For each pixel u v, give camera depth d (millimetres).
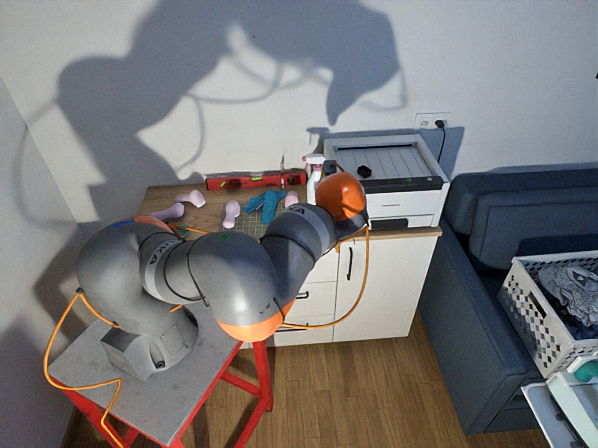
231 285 657
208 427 1740
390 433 1709
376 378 1899
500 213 1632
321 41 1414
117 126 1571
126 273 909
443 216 1918
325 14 1356
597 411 844
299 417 1767
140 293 991
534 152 1805
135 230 929
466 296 1564
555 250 1734
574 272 1515
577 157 1842
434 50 1465
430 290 1935
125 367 1097
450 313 1714
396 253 1582
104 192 1776
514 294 1589
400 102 1593
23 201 1495
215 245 675
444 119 1649
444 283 1760
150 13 1314
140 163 1691
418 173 1479
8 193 1414
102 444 1692
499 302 1699
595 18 1429
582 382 893
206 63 1435
